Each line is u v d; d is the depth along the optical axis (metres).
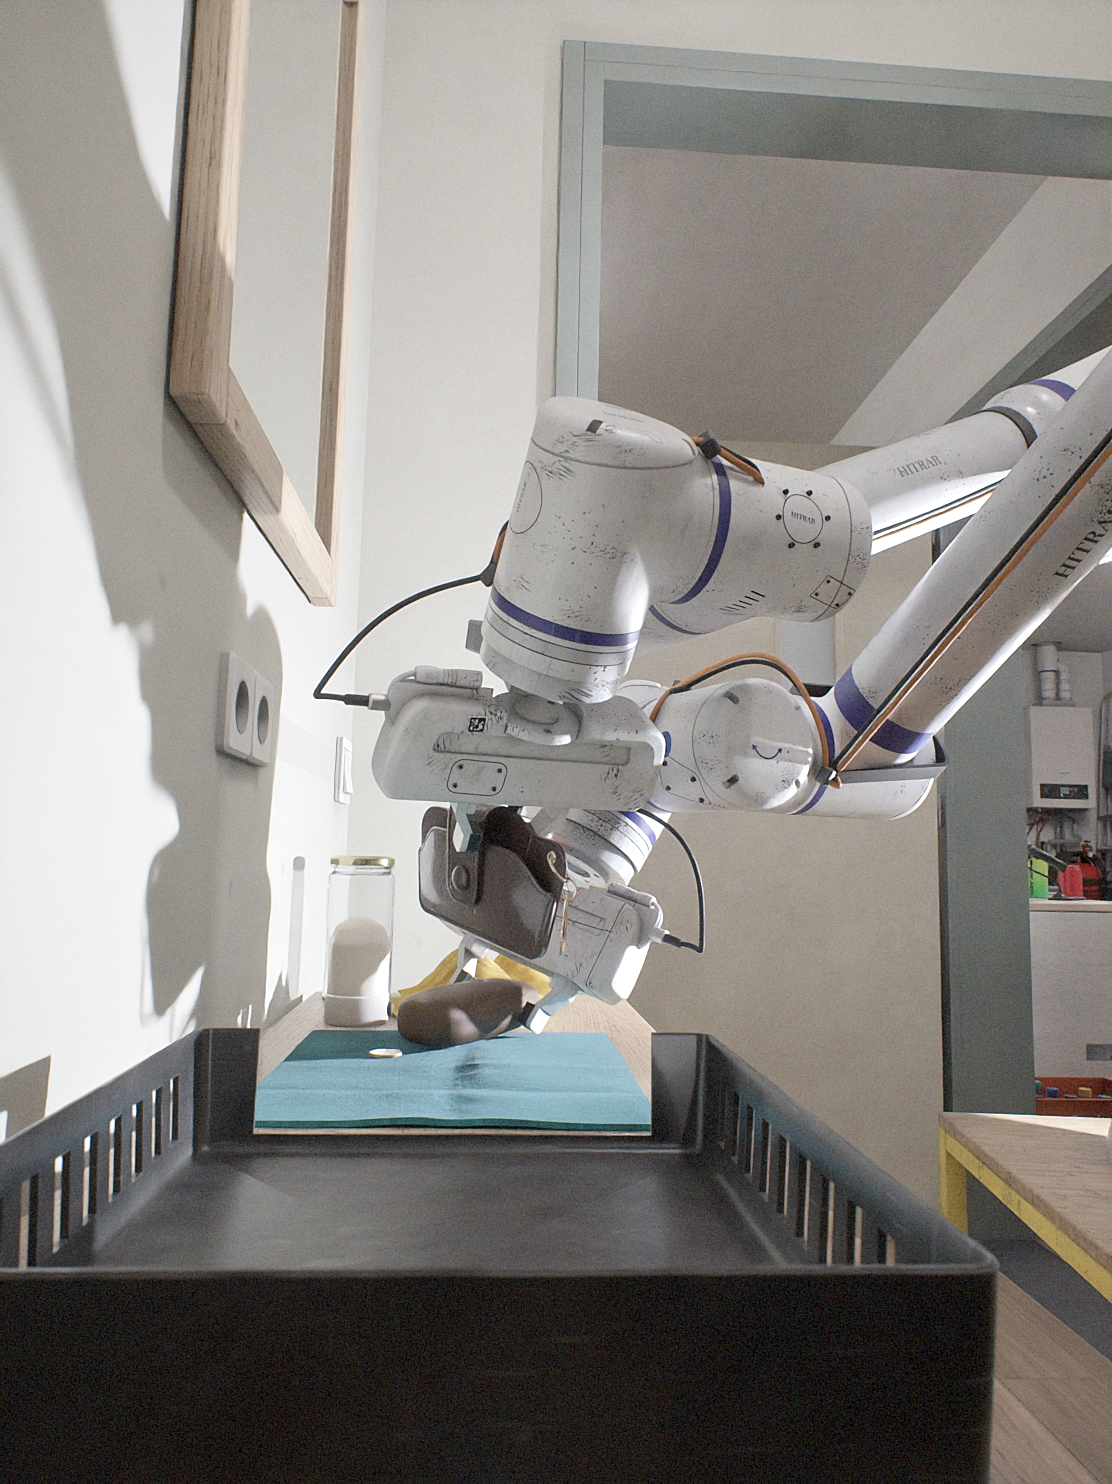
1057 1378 1.945
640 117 1.636
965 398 2.776
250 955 0.850
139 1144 0.408
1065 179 2.311
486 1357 0.210
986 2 1.634
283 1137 0.491
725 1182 0.449
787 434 3.844
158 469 0.584
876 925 2.730
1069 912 3.204
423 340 1.502
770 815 2.754
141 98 0.539
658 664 2.792
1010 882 2.779
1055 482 0.673
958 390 2.820
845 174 2.393
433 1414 0.209
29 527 0.425
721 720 0.760
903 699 0.791
